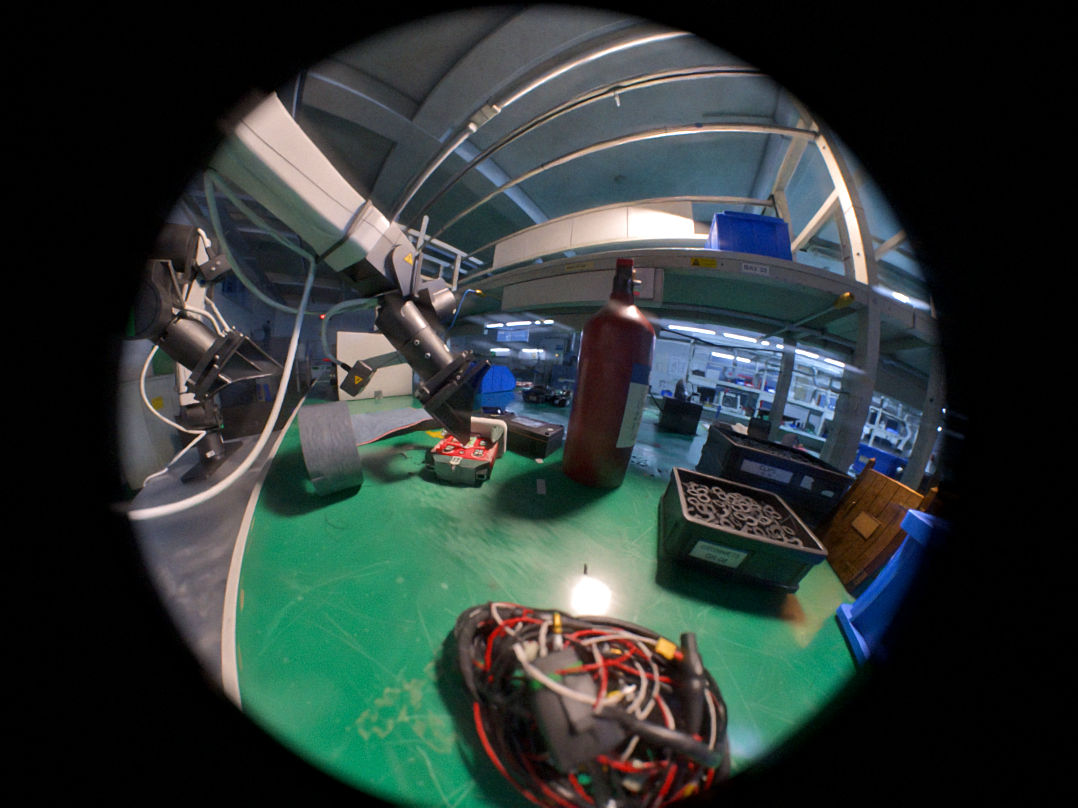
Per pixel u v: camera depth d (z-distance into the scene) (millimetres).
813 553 50
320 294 4163
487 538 157
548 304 527
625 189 1349
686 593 98
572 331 865
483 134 814
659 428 659
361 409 466
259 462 195
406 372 702
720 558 102
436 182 1379
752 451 170
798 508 125
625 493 247
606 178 1260
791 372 362
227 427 547
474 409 623
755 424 442
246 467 61
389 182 1054
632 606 96
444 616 83
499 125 727
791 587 57
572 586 116
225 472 126
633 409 223
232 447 175
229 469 136
